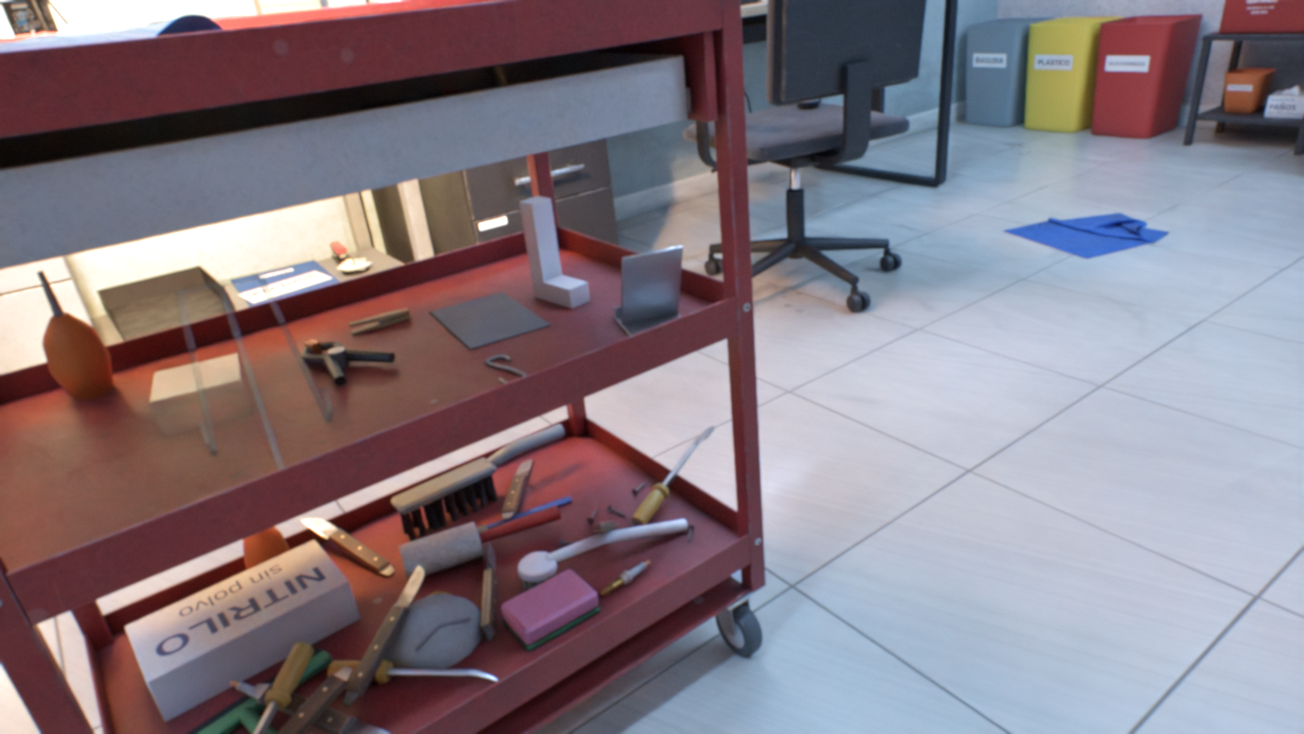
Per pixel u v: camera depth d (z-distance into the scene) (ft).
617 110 2.650
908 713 3.497
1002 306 7.155
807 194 10.949
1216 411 5.384
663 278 3.078
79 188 1.874
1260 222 8.440
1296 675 3.521
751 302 3.146
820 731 3.454
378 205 8.522
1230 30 10.662
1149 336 6.408
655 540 3.751
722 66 2.756
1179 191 9.608
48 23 5.560
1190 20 11.453
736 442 3.414
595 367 2.789
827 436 5.510
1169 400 5.553
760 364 6.562
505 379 2.864
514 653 3.205
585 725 3.583
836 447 5.380
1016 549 4.354
